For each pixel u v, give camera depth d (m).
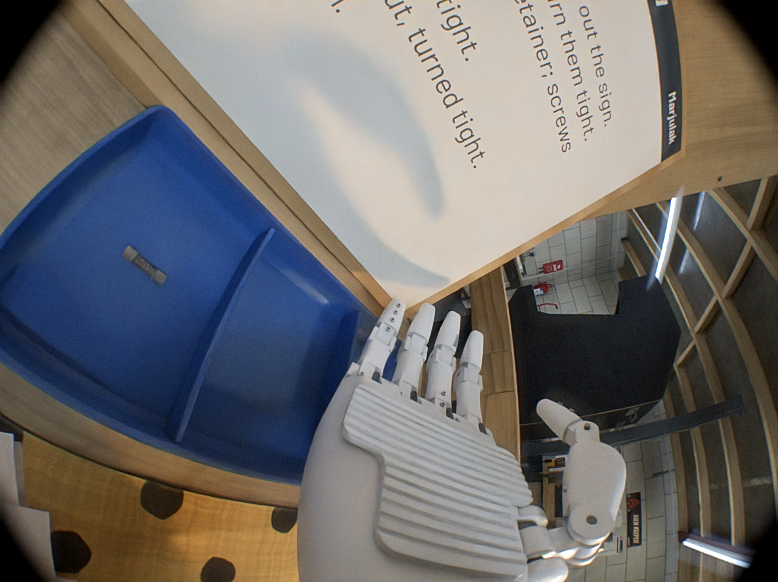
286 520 0.108
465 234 0.178
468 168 0.146
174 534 0.064
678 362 1.790
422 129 0.128
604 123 0.130
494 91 0.116
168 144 0.089
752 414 0.732
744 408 0.773
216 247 0.113
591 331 1.221
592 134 0.136
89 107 0.058
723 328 1.114
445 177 0.149
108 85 0.064
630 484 1.899
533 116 0.127
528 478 2.590
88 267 0.062
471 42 0.097
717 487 0.945
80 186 0.056
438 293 0.212
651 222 2.035
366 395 0.088
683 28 0.079
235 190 0.111
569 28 0.089
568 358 1.223
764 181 0.480
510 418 0.230
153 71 0.075
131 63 0.064
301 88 0.104
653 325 1.026
